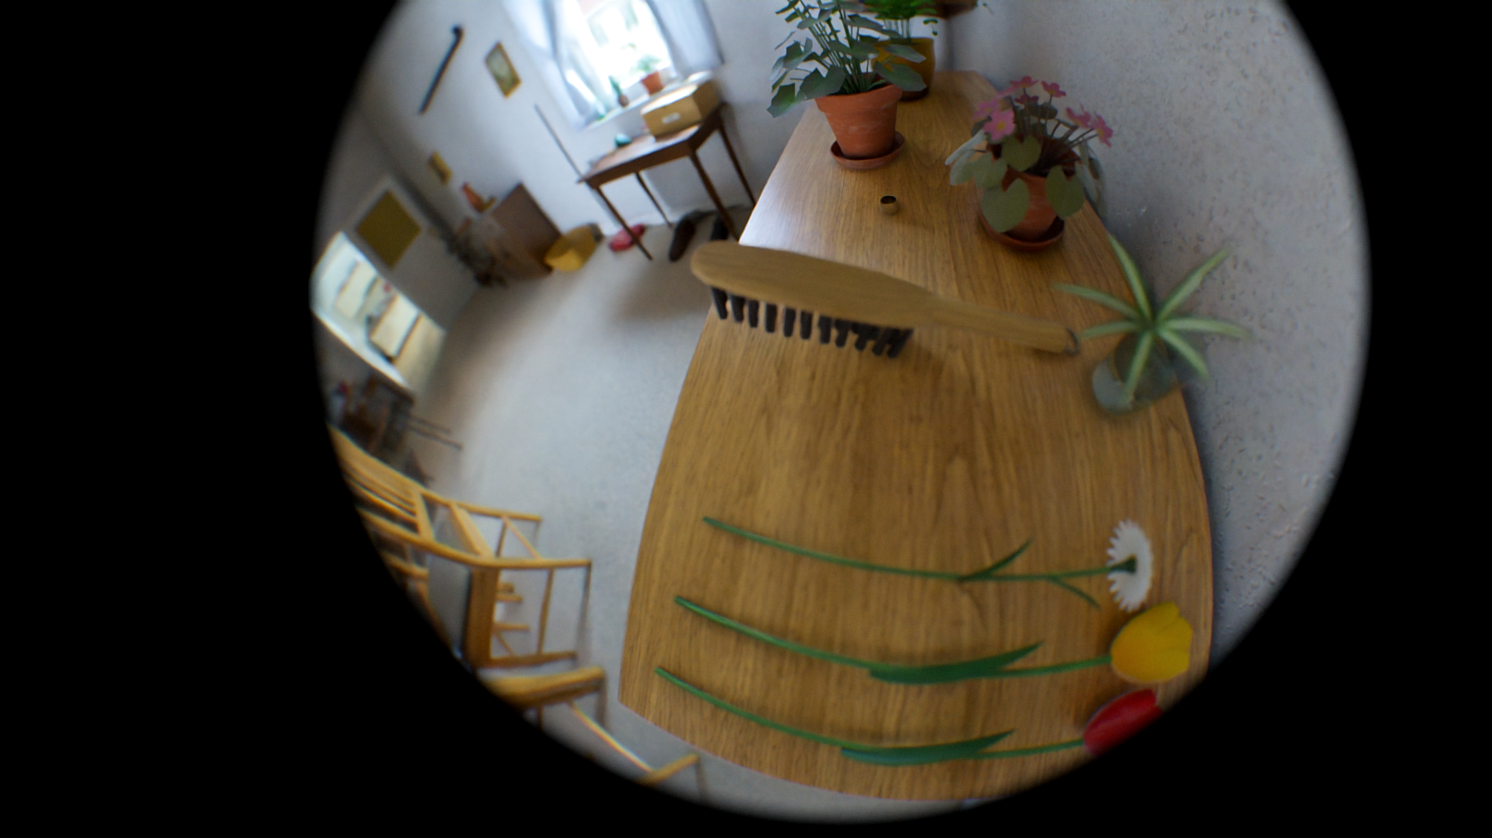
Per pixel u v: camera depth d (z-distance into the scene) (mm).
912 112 568
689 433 245
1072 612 106
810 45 320
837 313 206
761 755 65
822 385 254
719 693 102
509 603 502
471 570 294
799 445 225
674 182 1727
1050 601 116
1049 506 158
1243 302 118
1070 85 332
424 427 1243
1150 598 87
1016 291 271
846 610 143
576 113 1242
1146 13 144
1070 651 87
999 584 135
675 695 96
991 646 108
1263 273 98
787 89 366
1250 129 87
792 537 181
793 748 71
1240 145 101
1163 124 181
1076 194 205
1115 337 217
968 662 96
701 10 934
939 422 216
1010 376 224
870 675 101
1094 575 117
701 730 76
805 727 84
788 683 109
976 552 153
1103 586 109
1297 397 60
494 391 1333
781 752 68
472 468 967
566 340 1464
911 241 337
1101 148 299
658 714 81
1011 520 160
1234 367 123
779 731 81
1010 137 222
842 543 174
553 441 1048
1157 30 142
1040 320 222
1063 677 76
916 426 218
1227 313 135
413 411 1424
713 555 177
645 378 1192
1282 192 72
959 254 312
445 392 1466
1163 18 127
